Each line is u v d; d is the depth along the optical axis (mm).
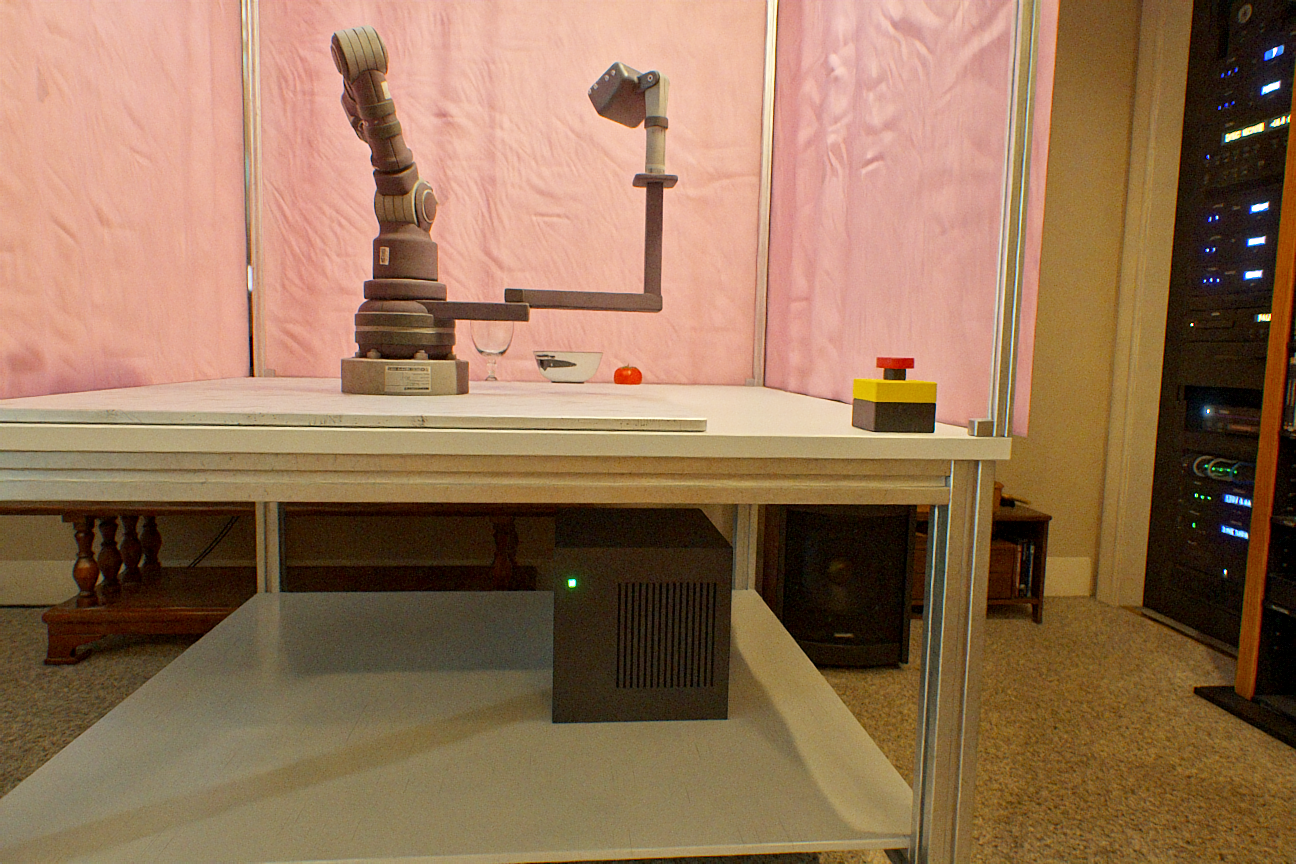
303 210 1795
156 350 1386
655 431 820
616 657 1204
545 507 2032
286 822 944
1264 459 1841
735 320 1907
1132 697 1925
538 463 807
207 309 1574
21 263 1031
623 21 1823
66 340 1137
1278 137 2152
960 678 886
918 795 918
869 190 1261
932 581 892
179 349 1463
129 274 1290
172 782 1023
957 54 1000
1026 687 1969
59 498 766
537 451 796
